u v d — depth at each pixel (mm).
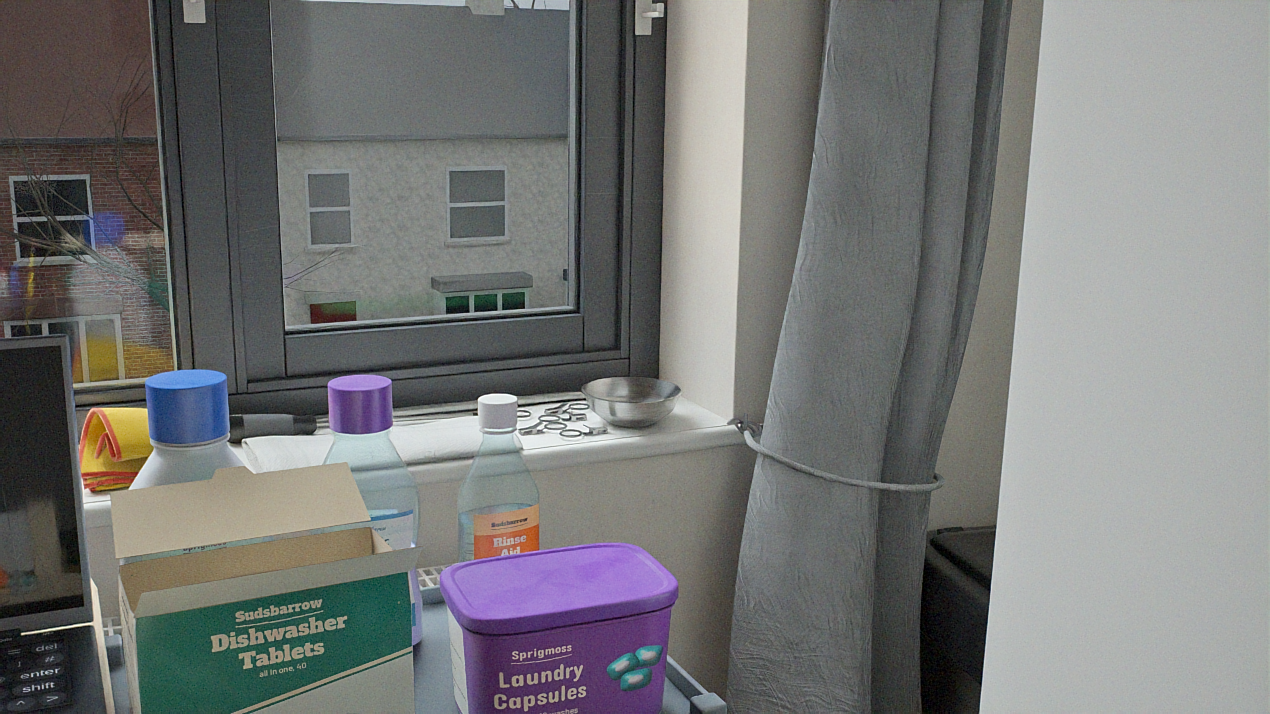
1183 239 605
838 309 1401
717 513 1548
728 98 1470
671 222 1629
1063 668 703
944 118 1368
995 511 1752
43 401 907
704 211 1546
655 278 1665
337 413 973
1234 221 578
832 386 1414
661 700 931
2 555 903
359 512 903
